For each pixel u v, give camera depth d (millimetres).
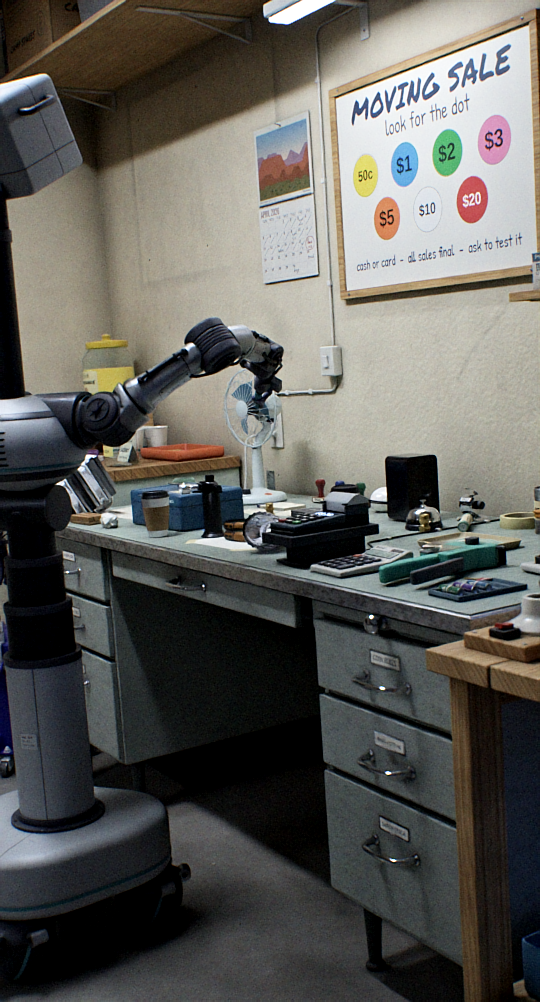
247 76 3357
